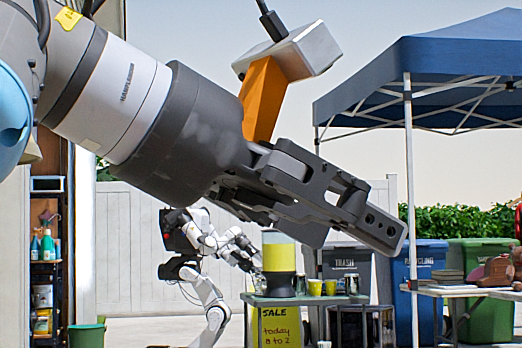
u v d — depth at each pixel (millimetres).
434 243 7927
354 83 5844
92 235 7599
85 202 7612
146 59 460
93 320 7543
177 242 5626
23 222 2642
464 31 5254
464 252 8005
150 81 451
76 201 7579
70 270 7576
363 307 5033
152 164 453
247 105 496
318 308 7796
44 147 7852
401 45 4833
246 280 7286
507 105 7504
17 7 404
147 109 447
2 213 2565
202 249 5441
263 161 456
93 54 438
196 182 461
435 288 5235
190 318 11108
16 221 2570
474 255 8010
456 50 4857
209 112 458
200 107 456
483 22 5653
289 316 7217
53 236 7740
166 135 447
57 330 7188
